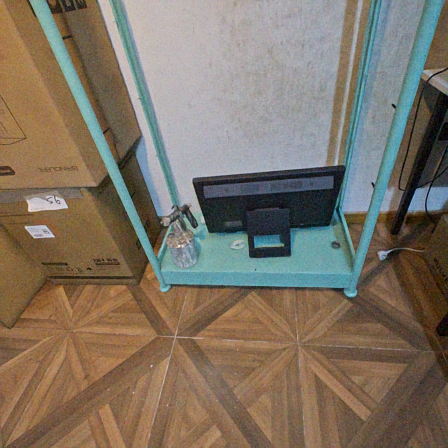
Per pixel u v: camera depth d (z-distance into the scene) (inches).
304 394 35.64
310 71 40.54
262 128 47.01
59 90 30.44
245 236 51.10
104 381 40.01
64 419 36.96
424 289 44.48
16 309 49.49
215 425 34.34
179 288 50.78
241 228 51.00
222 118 46.68
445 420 31.92
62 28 30.84
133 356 42.25
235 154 50.83
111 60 40.02
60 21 30.58
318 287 47.24
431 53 37.44
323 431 32.56
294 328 42.36
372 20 33.49
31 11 27.01
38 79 28.37
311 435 32.43
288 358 39.19
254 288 48.72
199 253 49.34
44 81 28.55
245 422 34.18
